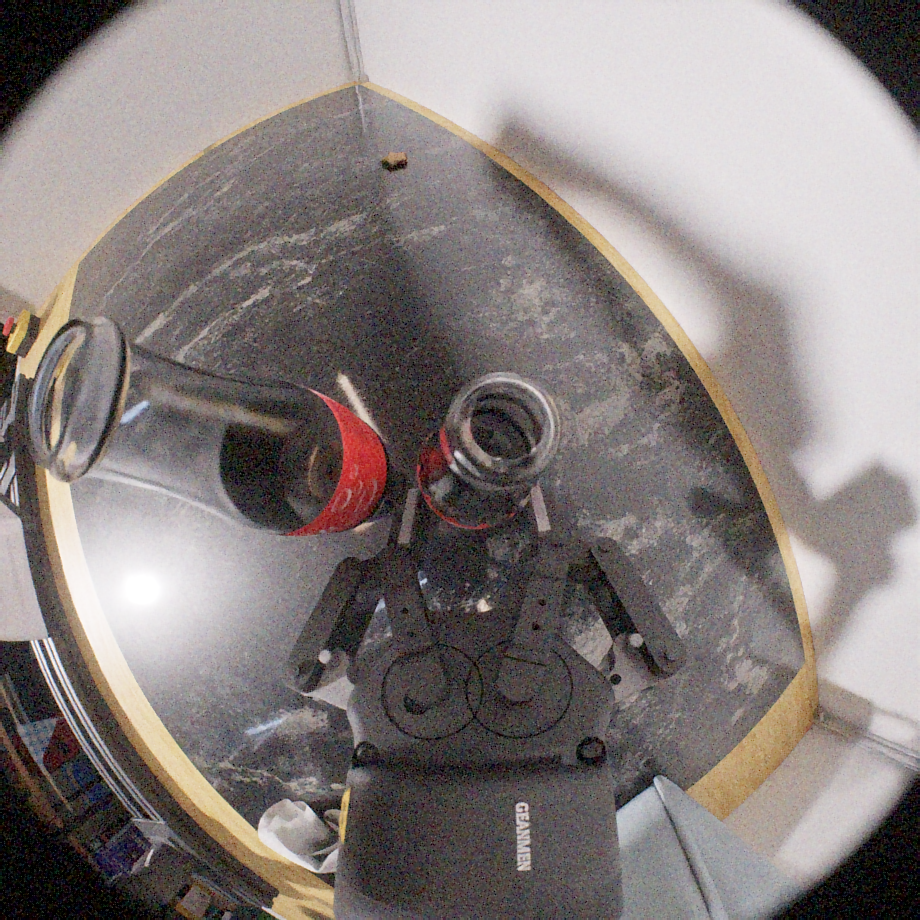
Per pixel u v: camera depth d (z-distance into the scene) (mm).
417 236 265
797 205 93
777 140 72
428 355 244
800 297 132
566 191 274
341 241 263
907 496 86
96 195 214
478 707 73
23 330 202
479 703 74
